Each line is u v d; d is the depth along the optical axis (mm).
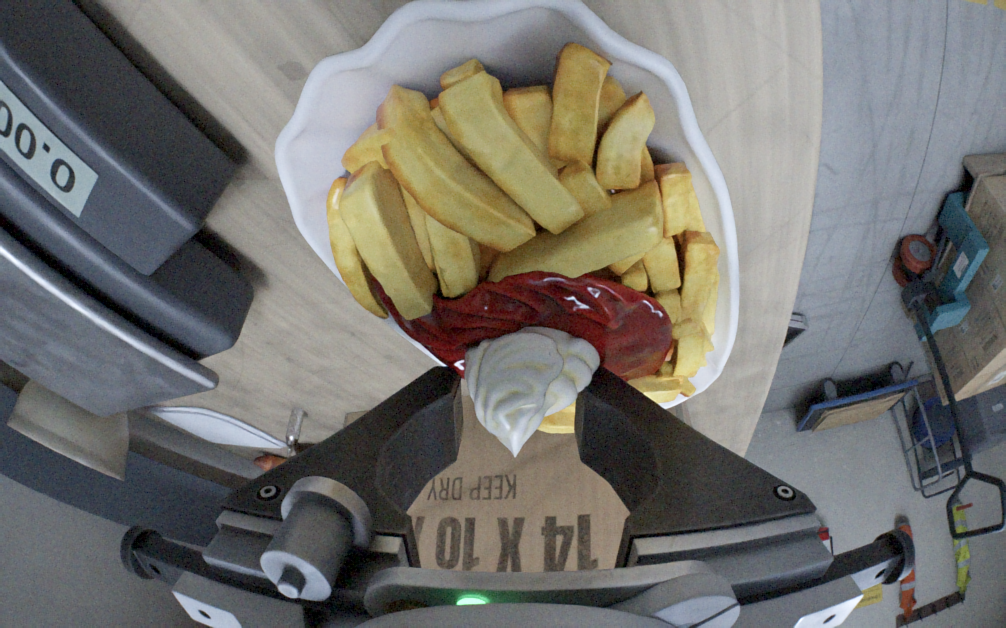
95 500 342
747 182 122
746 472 80
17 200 65
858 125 827
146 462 434
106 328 112
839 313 1663
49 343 128
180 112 89
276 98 100
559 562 207
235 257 165
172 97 91
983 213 741
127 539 60
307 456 88
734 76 90
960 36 420
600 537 204
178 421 431
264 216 144
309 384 292
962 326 1012
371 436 98
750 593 57
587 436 124
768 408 2798
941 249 981
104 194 78
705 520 68
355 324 214
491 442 265
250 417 387
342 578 59
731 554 62
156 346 131
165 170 85
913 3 433
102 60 59
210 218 142
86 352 133
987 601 1118
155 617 379
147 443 470
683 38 83
